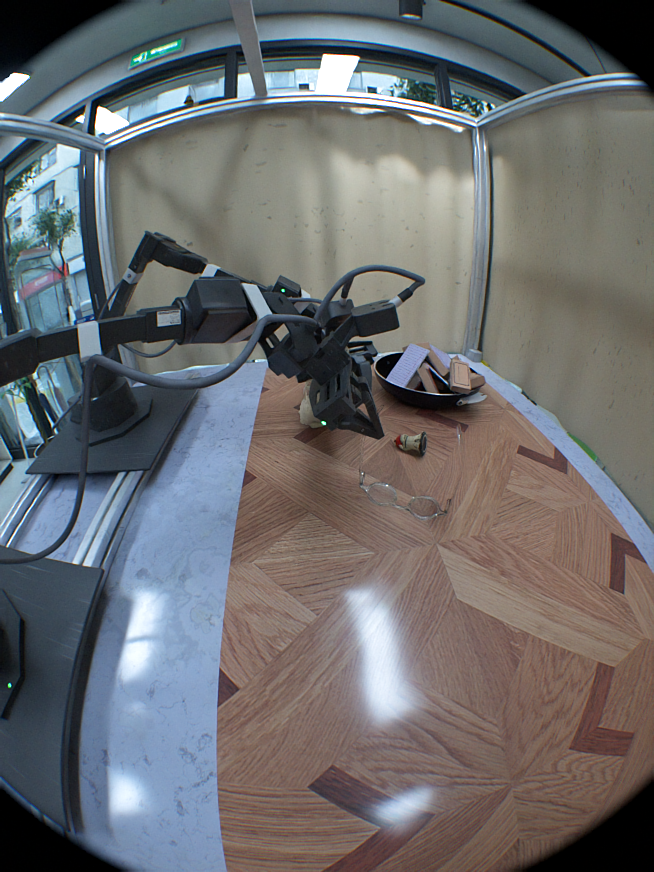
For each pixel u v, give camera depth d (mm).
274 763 152
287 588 323
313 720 194
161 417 583
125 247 685
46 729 84
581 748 85
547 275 543
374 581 327
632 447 365
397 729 179
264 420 642
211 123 499
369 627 279
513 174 504
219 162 592
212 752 154
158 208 640
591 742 84
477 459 505
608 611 217
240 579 332
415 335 966
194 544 375
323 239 774
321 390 336
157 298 800
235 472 503
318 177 659
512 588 291
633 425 362
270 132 548
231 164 604
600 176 238
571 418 550
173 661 235
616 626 194
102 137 721
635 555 266
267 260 782
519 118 347
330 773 144
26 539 335
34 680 127
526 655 215
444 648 247
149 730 158
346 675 234
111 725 147
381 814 98
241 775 136
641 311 296
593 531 331
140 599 295
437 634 262
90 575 266
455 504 421
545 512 383
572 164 293
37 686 123
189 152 547
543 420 613
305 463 517
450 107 848
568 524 354
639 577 233
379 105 473
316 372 336
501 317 786
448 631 263
